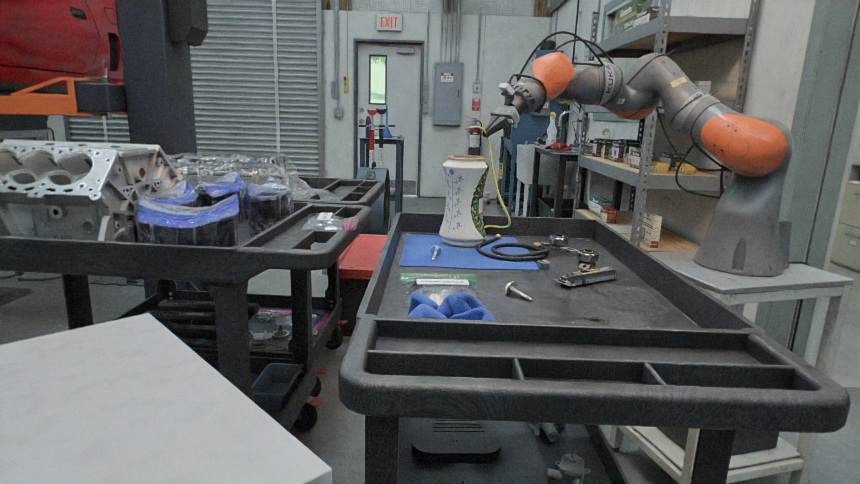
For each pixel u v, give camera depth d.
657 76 1.713
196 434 0.510
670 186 2.605
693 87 1.677
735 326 0.914
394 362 0.738
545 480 1.484
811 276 1.563
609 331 0.844
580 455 1.599
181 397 0.573
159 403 0.560
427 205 6.803
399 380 0.657
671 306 1.140
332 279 2.637
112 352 0.670
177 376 0.617
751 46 2.445
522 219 1.730
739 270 1.552
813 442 1.668
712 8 2.833
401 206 6.057
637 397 0.644
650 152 2.564
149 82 2.757
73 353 0.664
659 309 1.120
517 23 6.876
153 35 2.703
